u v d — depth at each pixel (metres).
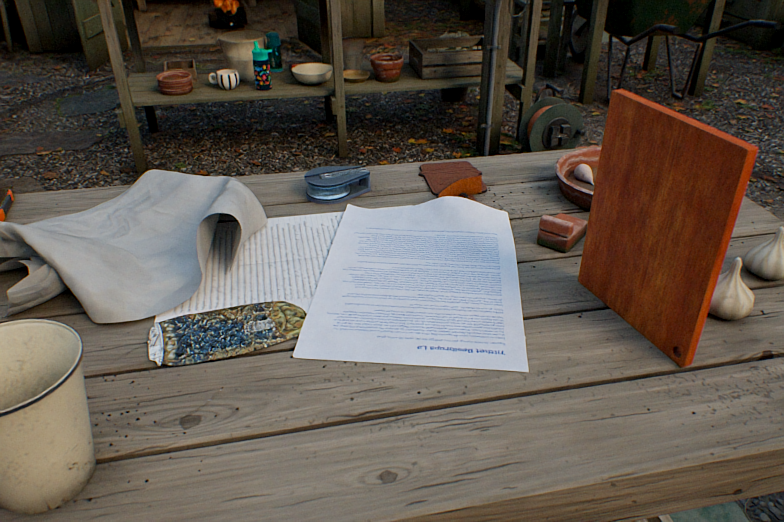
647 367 0.577
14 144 3.187
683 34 3.715
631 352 0.595
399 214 0.815
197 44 4.872
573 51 4.556
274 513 0.447
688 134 0.515
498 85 2.949
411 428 0.513
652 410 0.533
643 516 0.598
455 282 0.688
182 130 3.379
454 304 0.654
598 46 3.614
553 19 4.033
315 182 0.836
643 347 0.601
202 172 2.922
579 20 4.432
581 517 0.577
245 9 5.981
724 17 5.193
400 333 0.614
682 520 1.323
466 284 0.685
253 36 3.129
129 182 2.849
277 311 0.637
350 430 0.511
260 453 0.492
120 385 0.554
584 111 3.657
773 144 3.251
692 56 4.661
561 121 2.872
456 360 0.581
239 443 0.500
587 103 3.782
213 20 5.298
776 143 3.269
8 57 4.534
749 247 0.756
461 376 0.565
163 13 5.807
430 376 0.565
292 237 0.769
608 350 0.597
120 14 4.530
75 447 0.440
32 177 2.889
